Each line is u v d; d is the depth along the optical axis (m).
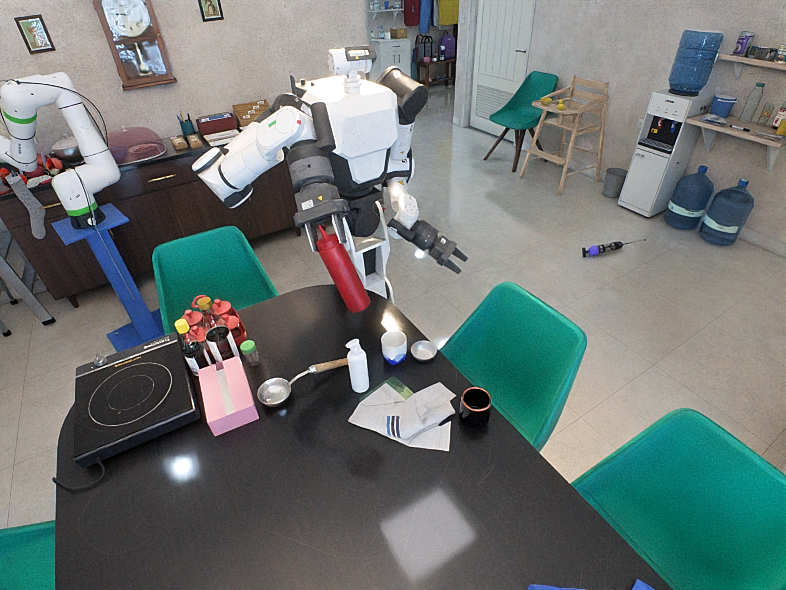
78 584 0.785
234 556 0.829
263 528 0.872
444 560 0.815
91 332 2.498
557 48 3.907
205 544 0.847
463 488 0.931
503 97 4.826
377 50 6.500
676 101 2.879
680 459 0.981
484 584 0.778
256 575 0.800
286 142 0.829
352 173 1.260
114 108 2.538
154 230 2.661
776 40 2.516
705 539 0.959
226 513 0.899
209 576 0.799
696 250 3.015
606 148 3.859
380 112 1.184
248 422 1.084
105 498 0.927
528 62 4.250
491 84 4.906
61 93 1.725
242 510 0.904
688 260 2.915
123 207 2.489
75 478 0.966
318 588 0.781
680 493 0.998
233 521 0.885
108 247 2.045
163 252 1.622
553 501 0.899
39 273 2.421
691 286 2.678
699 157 3.191
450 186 4.004
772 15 2.484
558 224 3.367
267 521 0.884
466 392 1.045
